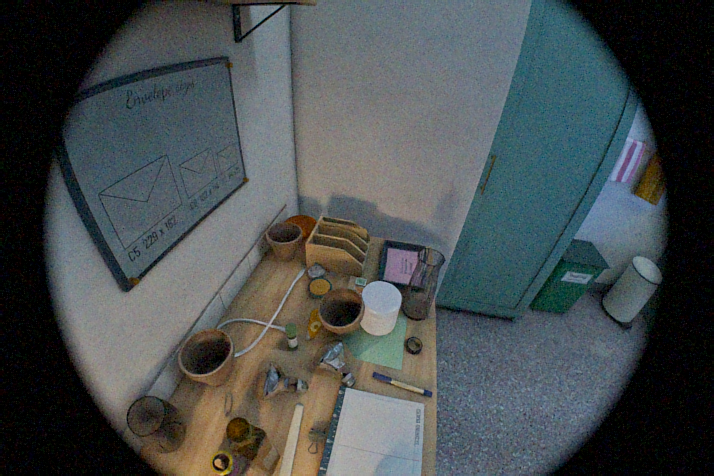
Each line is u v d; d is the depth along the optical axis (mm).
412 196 1056
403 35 754
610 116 993
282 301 760
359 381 605
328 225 911
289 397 564
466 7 678
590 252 1693
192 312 595
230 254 721
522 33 683
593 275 1647
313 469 458
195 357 559
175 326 542
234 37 555
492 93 795
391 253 959
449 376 1507
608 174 1125
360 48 797
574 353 1634
